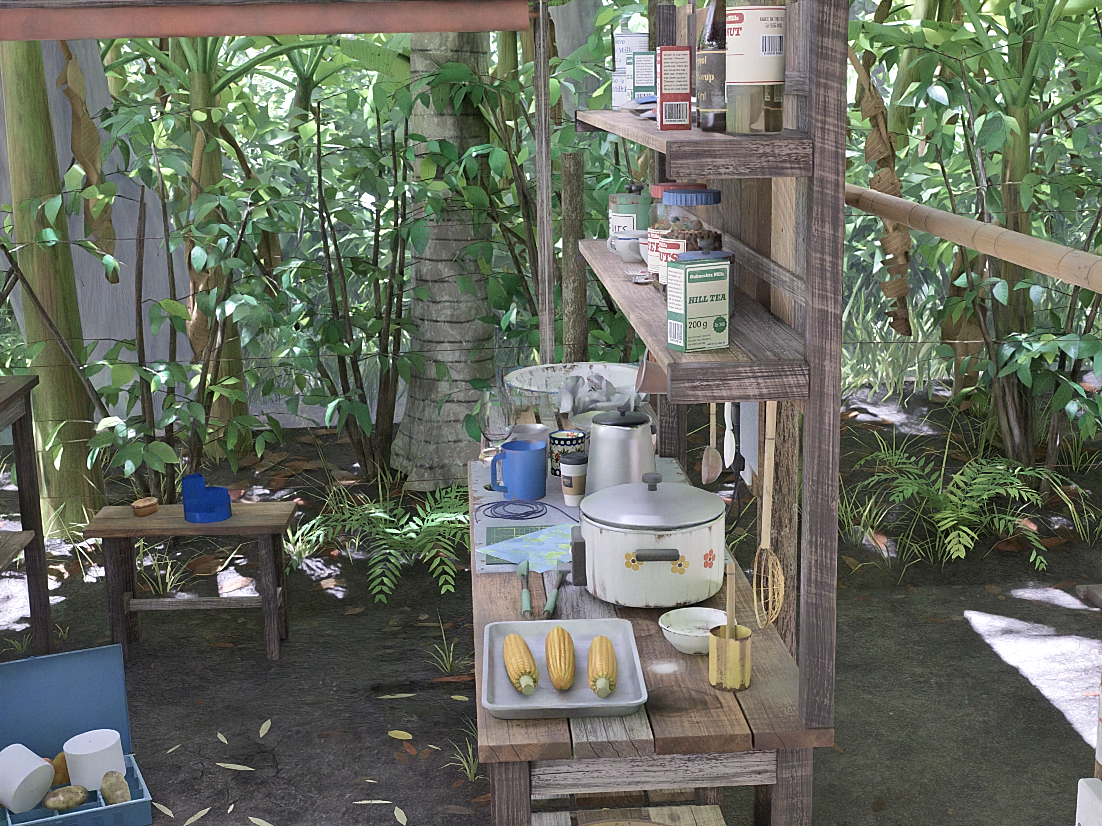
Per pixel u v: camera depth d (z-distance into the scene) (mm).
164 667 4599
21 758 3570
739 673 2321
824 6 1972
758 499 3088
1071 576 5234
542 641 2540
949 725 4090
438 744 4038
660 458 3715
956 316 5834
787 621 3113
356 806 3705
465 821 3621
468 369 5879
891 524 5548
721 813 3004
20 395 4410
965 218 2071
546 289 4758
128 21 4477
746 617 2641
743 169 2011
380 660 4622
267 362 6514
